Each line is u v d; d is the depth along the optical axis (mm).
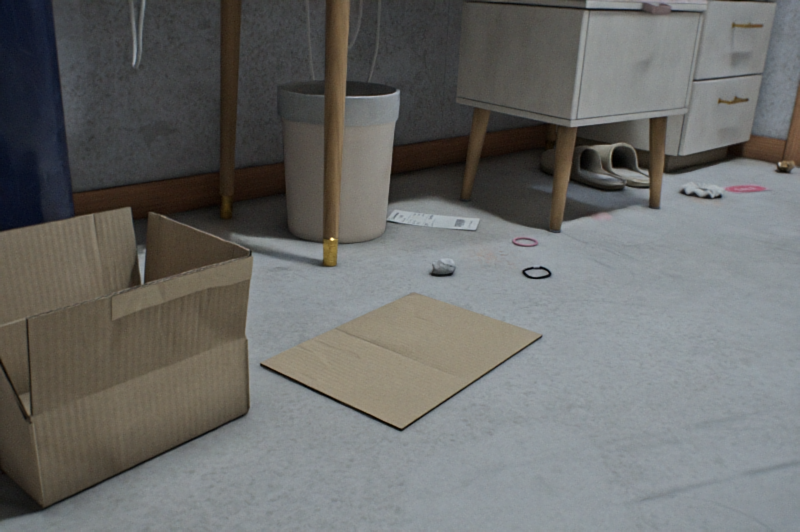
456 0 1815
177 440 736
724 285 1215
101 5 1268
